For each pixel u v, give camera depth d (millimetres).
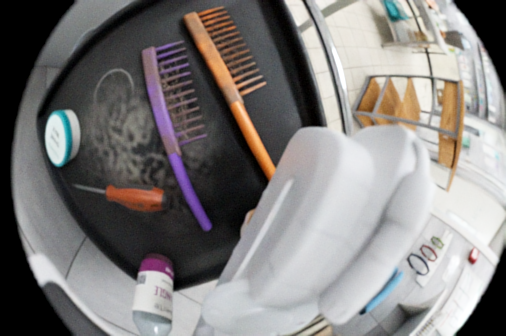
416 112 867
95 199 112
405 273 486
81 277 85
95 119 89
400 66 1226
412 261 513
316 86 134
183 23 89
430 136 1306
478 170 444
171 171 139
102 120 94
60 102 53
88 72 65
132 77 93
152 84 98
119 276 187
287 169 78
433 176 1112
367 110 1175
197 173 149
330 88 1056
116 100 94
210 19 96
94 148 98
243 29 110
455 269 235
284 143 167
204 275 192
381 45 1031
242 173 164
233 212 178
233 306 51
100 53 63
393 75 851
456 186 768
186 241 172
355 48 980
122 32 66
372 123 1251
